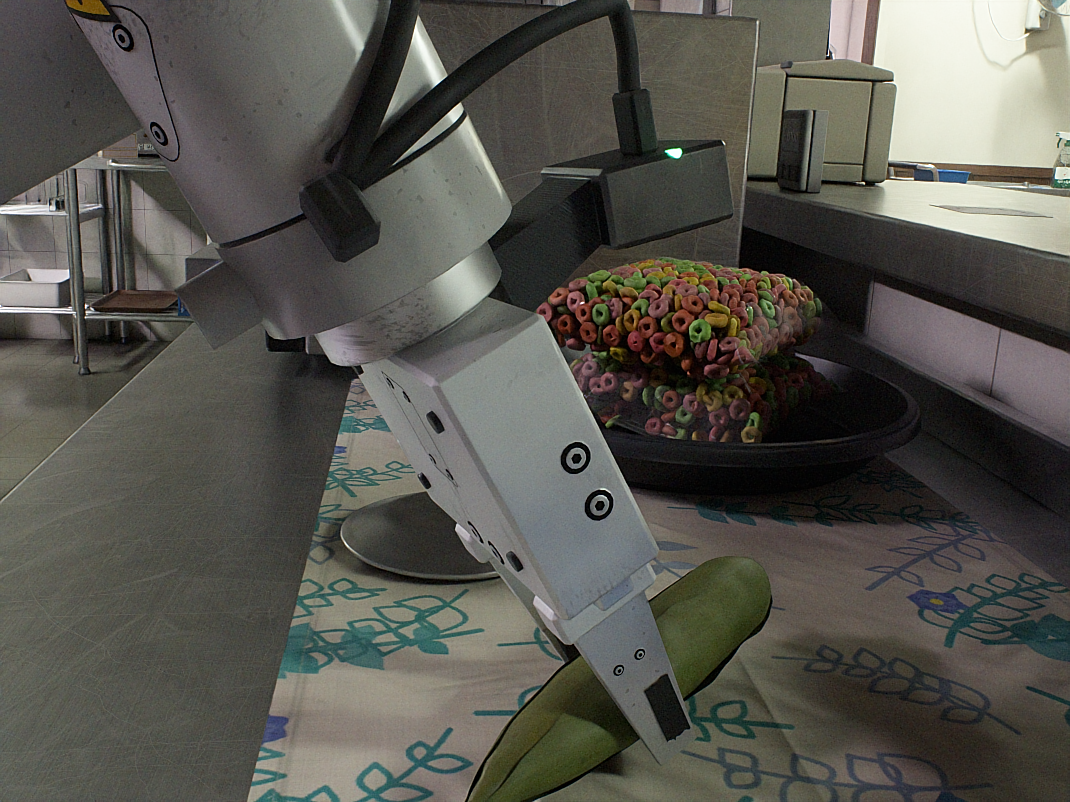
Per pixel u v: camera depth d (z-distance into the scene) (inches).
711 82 32.34
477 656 15.95
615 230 11.47
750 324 24.00
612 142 32.49
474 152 10.47
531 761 12.00
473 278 10.78
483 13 31.10
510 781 11.78
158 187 183.06
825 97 44.95
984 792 13.12
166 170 156.23
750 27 32.04
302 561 19.16
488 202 10.48
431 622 16.96
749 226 40.26
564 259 11.64
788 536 21.24
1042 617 18.07
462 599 17.82
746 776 13.26
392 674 15.33
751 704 14.94
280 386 31.24
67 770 12.83
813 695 15.25
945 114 194.85
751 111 32.73
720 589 15.10
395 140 9.32
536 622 14.32
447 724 14.12
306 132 9.31
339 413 28.71
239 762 13.17
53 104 10.72
